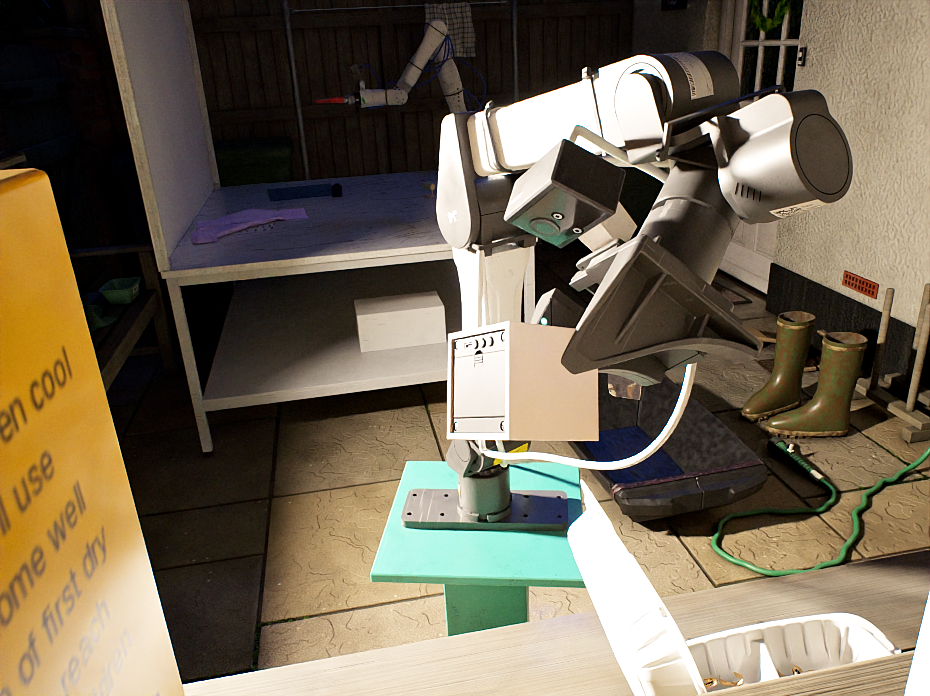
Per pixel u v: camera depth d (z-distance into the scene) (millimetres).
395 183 3807
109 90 4605
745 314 3805
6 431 66
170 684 100
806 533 2140
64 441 76
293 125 4915
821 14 3190
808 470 2396
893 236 2930
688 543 2123
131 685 88
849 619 626
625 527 2206
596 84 520
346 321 3332
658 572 2014
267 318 3421
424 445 2718
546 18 4968
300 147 4652
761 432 2690
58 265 78
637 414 2706
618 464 645
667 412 2598
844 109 3119
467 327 776
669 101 470
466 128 667
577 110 552
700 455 2365
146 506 2431
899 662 224
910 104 2768
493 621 899
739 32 4046
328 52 4790
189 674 1758
